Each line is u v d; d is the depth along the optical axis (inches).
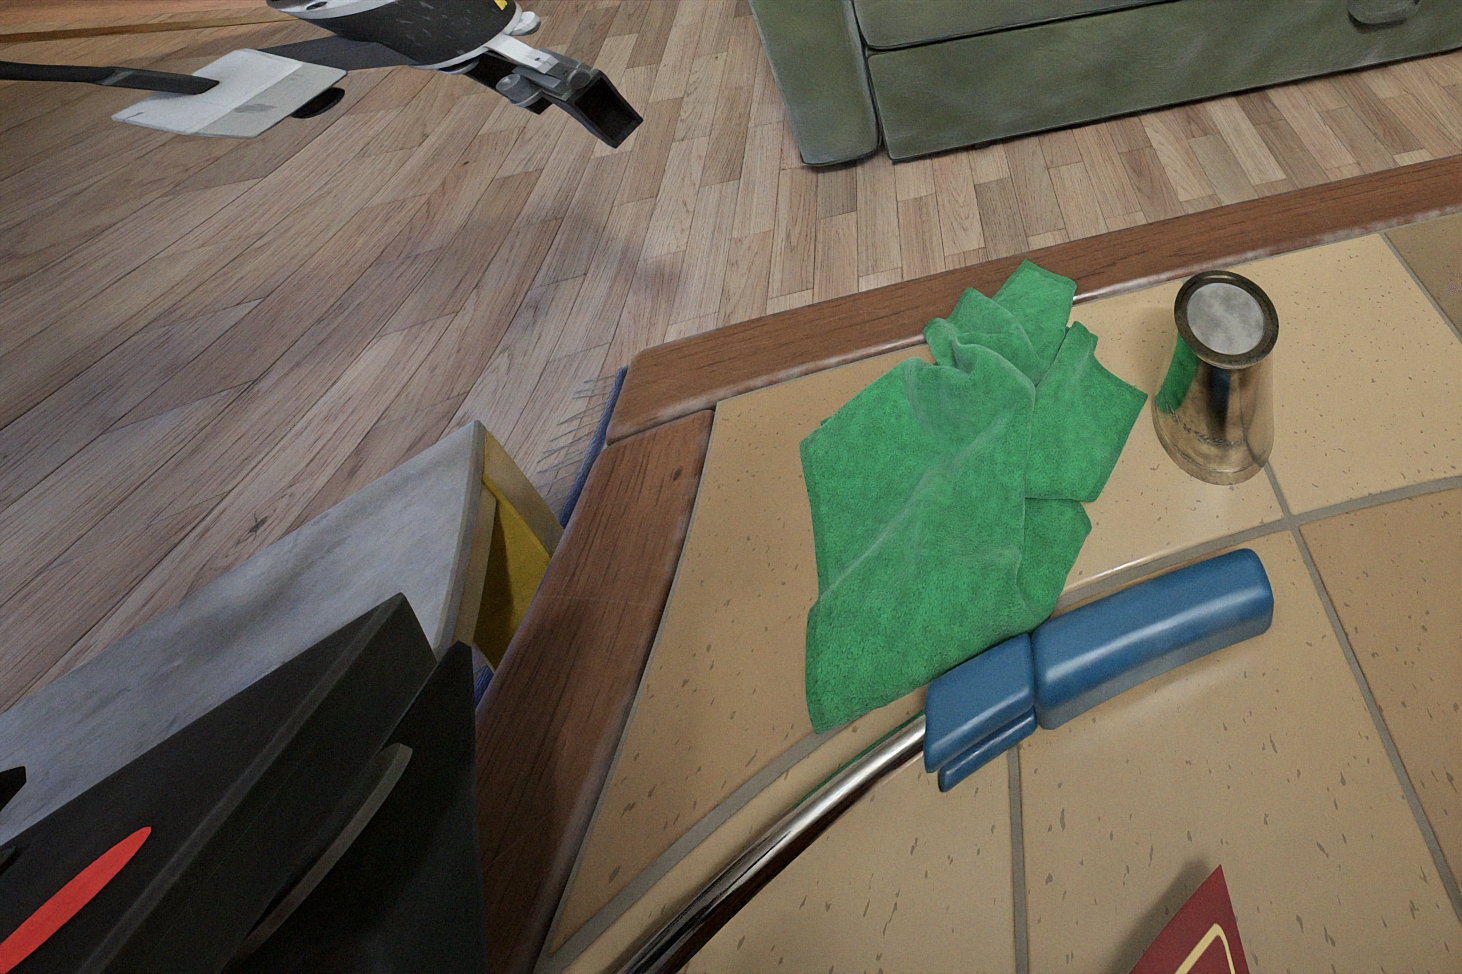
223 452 45.33
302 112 17.98
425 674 8.25
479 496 23.51
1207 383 15.84
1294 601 15.88
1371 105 60.03
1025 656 14.35
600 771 15.46
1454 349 19.75
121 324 51.98
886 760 13.87
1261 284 21.32
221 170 60.51
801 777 14.84
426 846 11.02
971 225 51.52
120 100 67.30
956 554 15.50
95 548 43.62
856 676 14.90
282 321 50.29
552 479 40.89
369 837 10.73
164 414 47.45
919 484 17.17
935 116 52.71
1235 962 13.12
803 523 17.12
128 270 54.81
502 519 24.89
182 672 21.87
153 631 22.56
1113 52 53.51
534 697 16.16
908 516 16.41
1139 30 52.95
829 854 14.39
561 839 15.13
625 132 21.68
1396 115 59.04
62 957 7.12
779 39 46.62
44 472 46.62
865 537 16.73
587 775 15.43
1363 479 17.42
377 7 17.58
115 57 71.53
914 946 13.90
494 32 19.07
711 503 17.61
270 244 54.80
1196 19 53.72
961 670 14.30
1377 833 14.40
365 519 22.97
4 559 44.25
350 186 57.97
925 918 13.99
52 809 21.06
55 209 59.35
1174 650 14.64
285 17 75.16
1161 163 55.59
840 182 55.16
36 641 41.71
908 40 48.18
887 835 14.38
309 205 57.00
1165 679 15.13
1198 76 57.01
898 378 18.90
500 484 24.50
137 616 41.31
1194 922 13.23
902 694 14.92
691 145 58.90
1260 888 14.04
